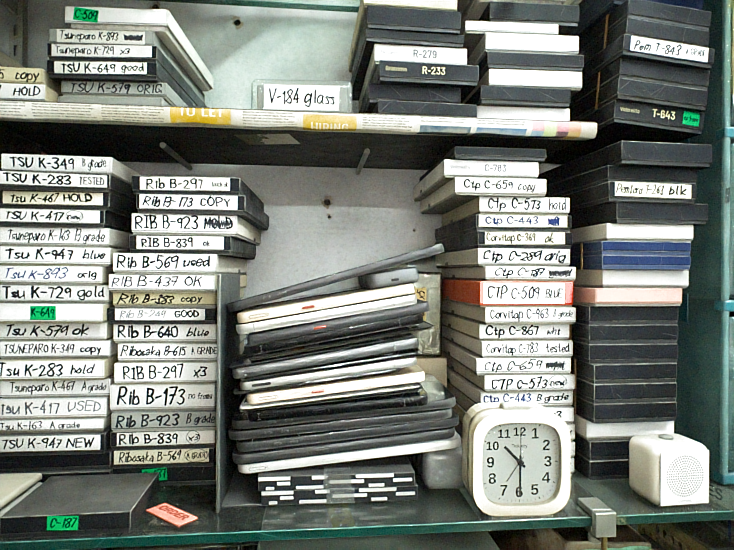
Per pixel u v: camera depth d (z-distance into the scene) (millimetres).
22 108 474
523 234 543
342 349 470
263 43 715
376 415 486
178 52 556
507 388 535
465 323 585
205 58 707
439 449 489
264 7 715
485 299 530
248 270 713
